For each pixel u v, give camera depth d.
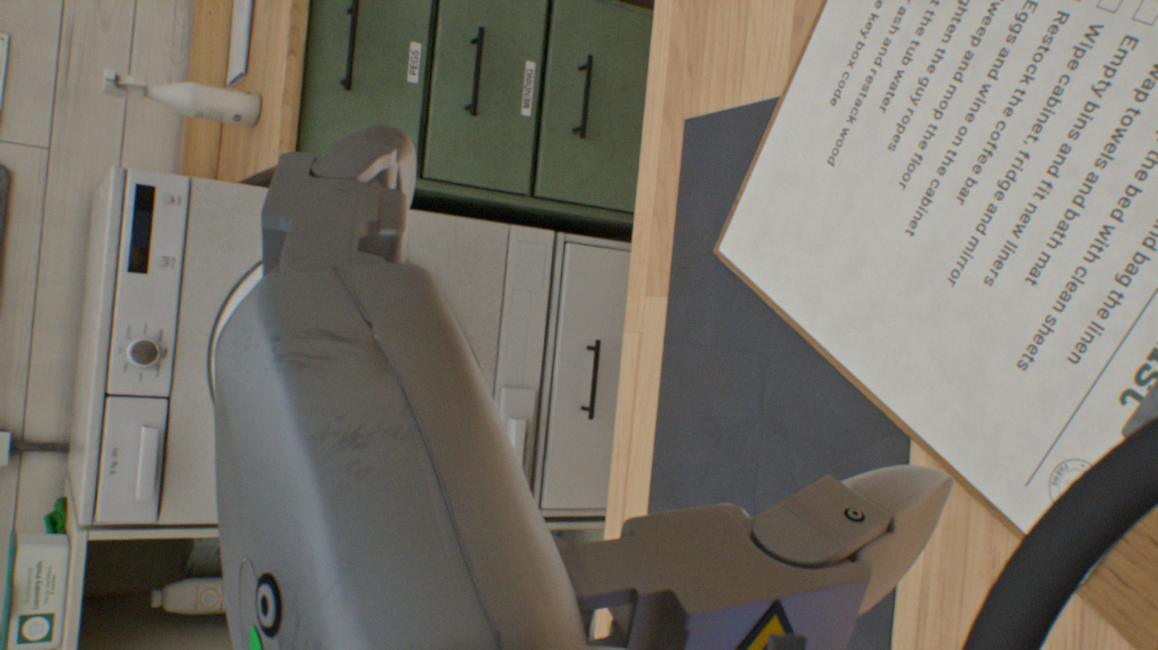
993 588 0.089
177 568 2.219
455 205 2.064
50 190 2.075
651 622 0.150
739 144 0.587
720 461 0.578
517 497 0.133
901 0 0.475
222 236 1.686
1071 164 0.390
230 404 0.147
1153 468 0.084
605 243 2.080
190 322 1.667
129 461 1.627
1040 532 0.087
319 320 0.145
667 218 0.650
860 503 0.173
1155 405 0.347
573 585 0.145
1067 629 0.383
